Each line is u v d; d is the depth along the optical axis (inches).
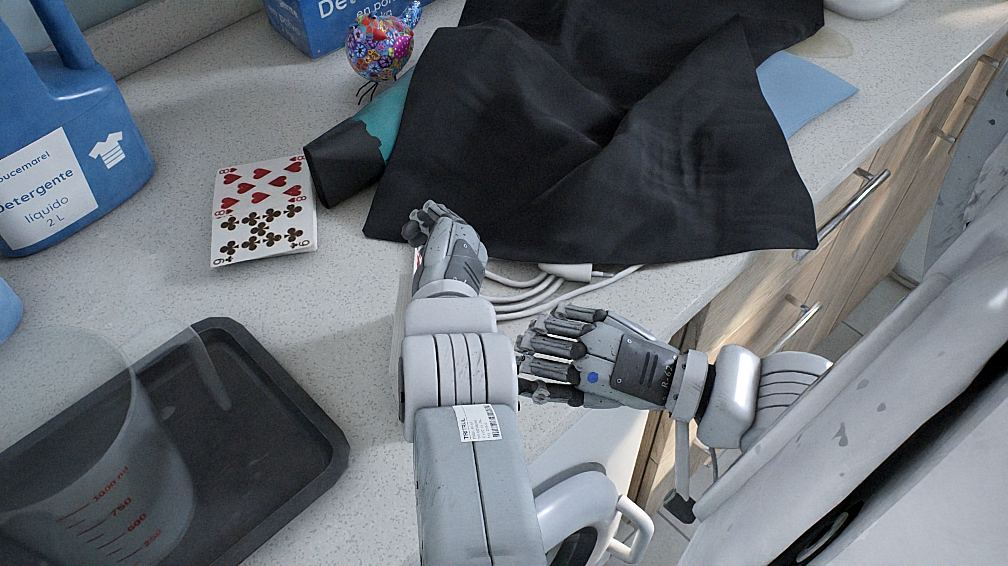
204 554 21.87
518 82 29.72
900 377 3.32
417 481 15.05
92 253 28.41
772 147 30.51
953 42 34.82
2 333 25.85
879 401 3.29
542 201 28.28
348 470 23.35
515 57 30.10
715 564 3.63
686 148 30.66
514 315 26.31
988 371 3.55
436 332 17.88
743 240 28.19
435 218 20.98
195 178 30.56
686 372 18.82
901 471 3.21
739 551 3.48
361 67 30.89
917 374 3.25
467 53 29.47
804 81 32.73
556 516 32.64
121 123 28.08
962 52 34.40
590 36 34.79
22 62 24.19
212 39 35.72
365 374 25.28
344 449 22.99
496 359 16.64
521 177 29.51
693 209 29.02
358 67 30.98
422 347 16.65
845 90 32.45
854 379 3.65
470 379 16.40
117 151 28.37
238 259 27.28
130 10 33.13
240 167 29.95
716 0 36.77
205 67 34.55
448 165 29.45
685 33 35.00
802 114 31.58
